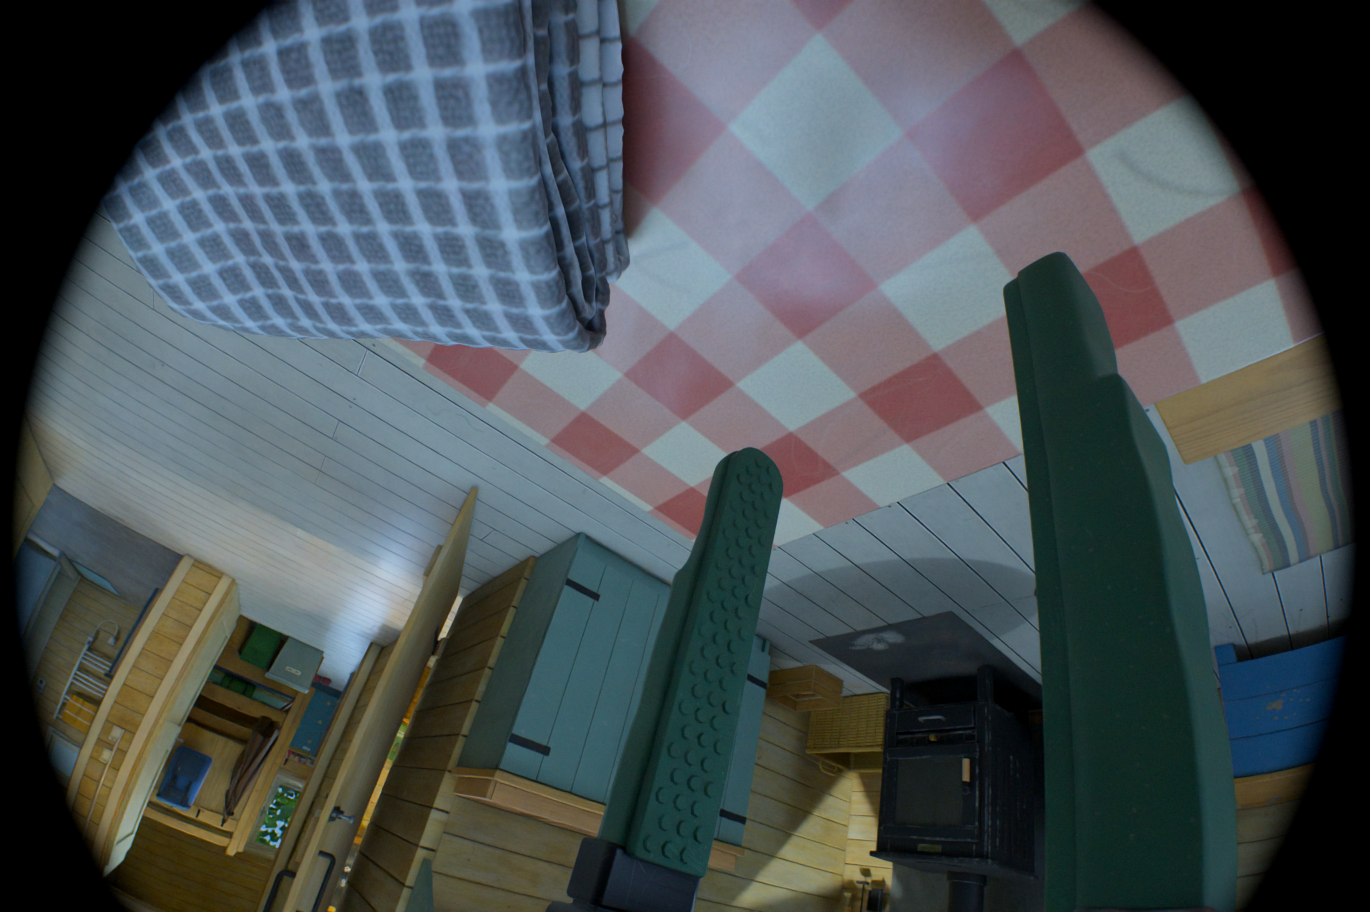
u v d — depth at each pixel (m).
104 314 1.475
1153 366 0.186
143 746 2.923
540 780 1.597
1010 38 0.122
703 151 0.165
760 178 0.169
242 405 1.743
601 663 1.825
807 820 2.678
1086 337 0.078
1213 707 0.052
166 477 2.389
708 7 0.133
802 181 0.167
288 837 3.266
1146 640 0.052
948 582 1.709
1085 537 0.062
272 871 3.152
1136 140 0.131
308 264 0.144
